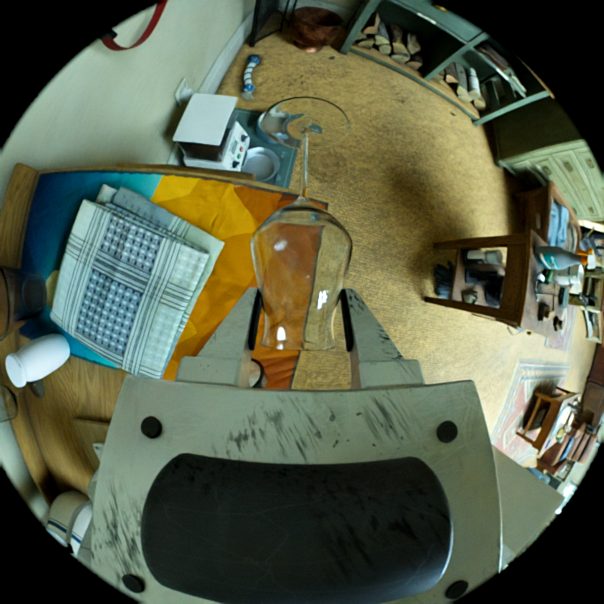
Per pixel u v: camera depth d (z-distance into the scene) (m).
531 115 0.743
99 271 0.217
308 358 1.150
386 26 0.780
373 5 0.487
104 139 0.356
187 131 0.589
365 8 0.525
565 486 2.042
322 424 0.057
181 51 0.430
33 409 0.224
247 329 0.100
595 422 1.889
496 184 1.260
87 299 0.215
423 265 1.203
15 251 0.188
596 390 2.160
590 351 2.360
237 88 0.902
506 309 0.720
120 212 0.214
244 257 0.265
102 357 0.246
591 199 0.741
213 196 0.250
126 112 0.382
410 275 1.195
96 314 0.219
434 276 1.226
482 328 1.360
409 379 0.079
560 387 1.964
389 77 1.022
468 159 1.189
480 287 1.068
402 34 0.764
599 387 2.090
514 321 0.668
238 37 0.731
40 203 0.196
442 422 0.054
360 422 0.057
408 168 1.119
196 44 0.477
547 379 1.766
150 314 0.235
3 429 0.156
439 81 0.959
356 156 1.062
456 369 1.353
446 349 1.310
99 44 0.144
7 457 0.142
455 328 1.304
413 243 1.176
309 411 0.060
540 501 0.401
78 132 0.260
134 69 0.303
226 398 0.062
